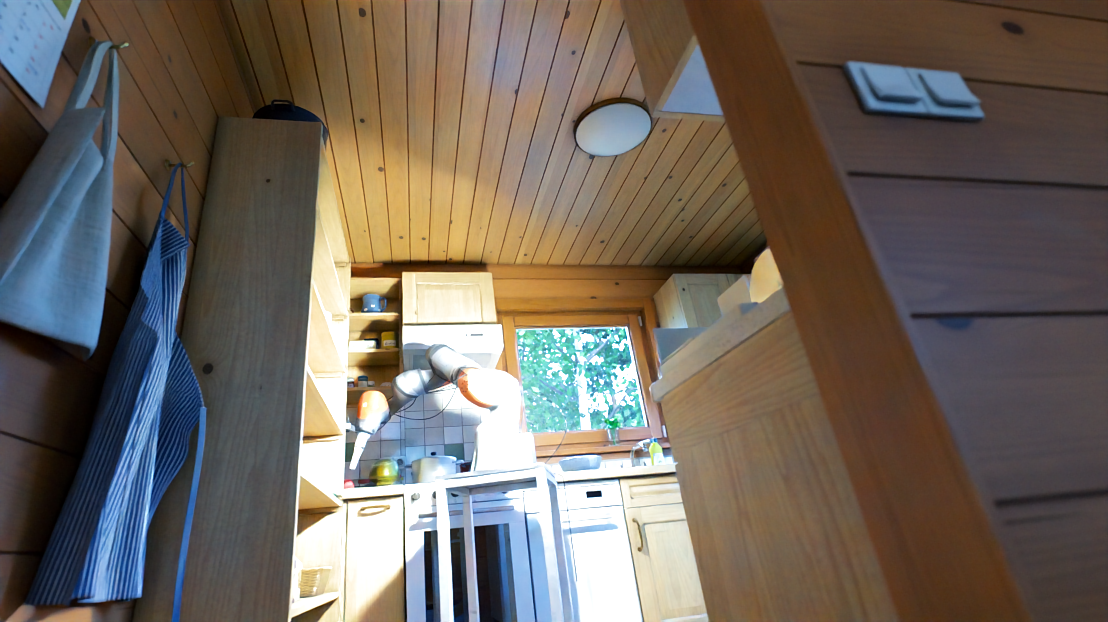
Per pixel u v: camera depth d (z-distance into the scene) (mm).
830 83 627
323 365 2264
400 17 1893
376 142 2439
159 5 1355
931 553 454
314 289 1653
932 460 451
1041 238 578
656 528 2453
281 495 1315
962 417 457
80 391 1001
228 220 1604
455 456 2980
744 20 688
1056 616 396
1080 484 451
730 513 916
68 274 894
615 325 3592
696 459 1022
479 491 2202
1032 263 558
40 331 825
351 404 2994
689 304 3320
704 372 988
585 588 2287
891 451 490
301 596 1781
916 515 467
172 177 1325
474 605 2035
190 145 1531
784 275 625
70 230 919
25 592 849
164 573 1204
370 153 2499
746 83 687
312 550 2061
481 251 3403
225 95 1836
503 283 3520
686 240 3533
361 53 2010
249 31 1884
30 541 863
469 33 1979
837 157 557
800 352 743
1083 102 715
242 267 1548
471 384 2101
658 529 2452
